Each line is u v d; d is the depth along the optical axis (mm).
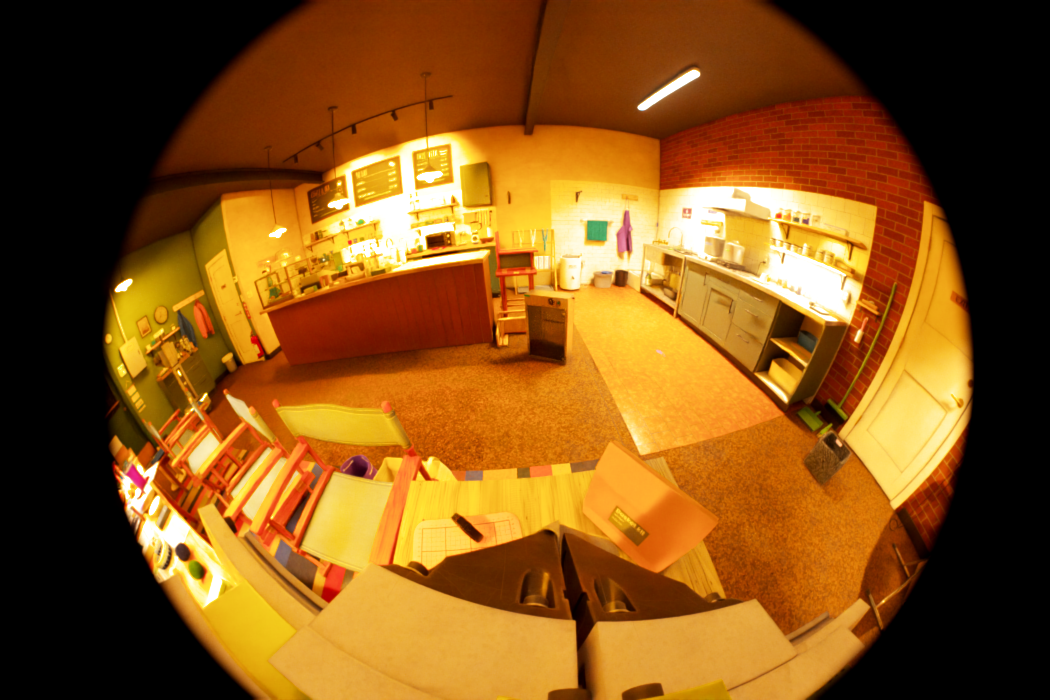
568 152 3178
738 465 1185
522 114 2445
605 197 3658
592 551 72
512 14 542
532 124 2527
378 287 2162
